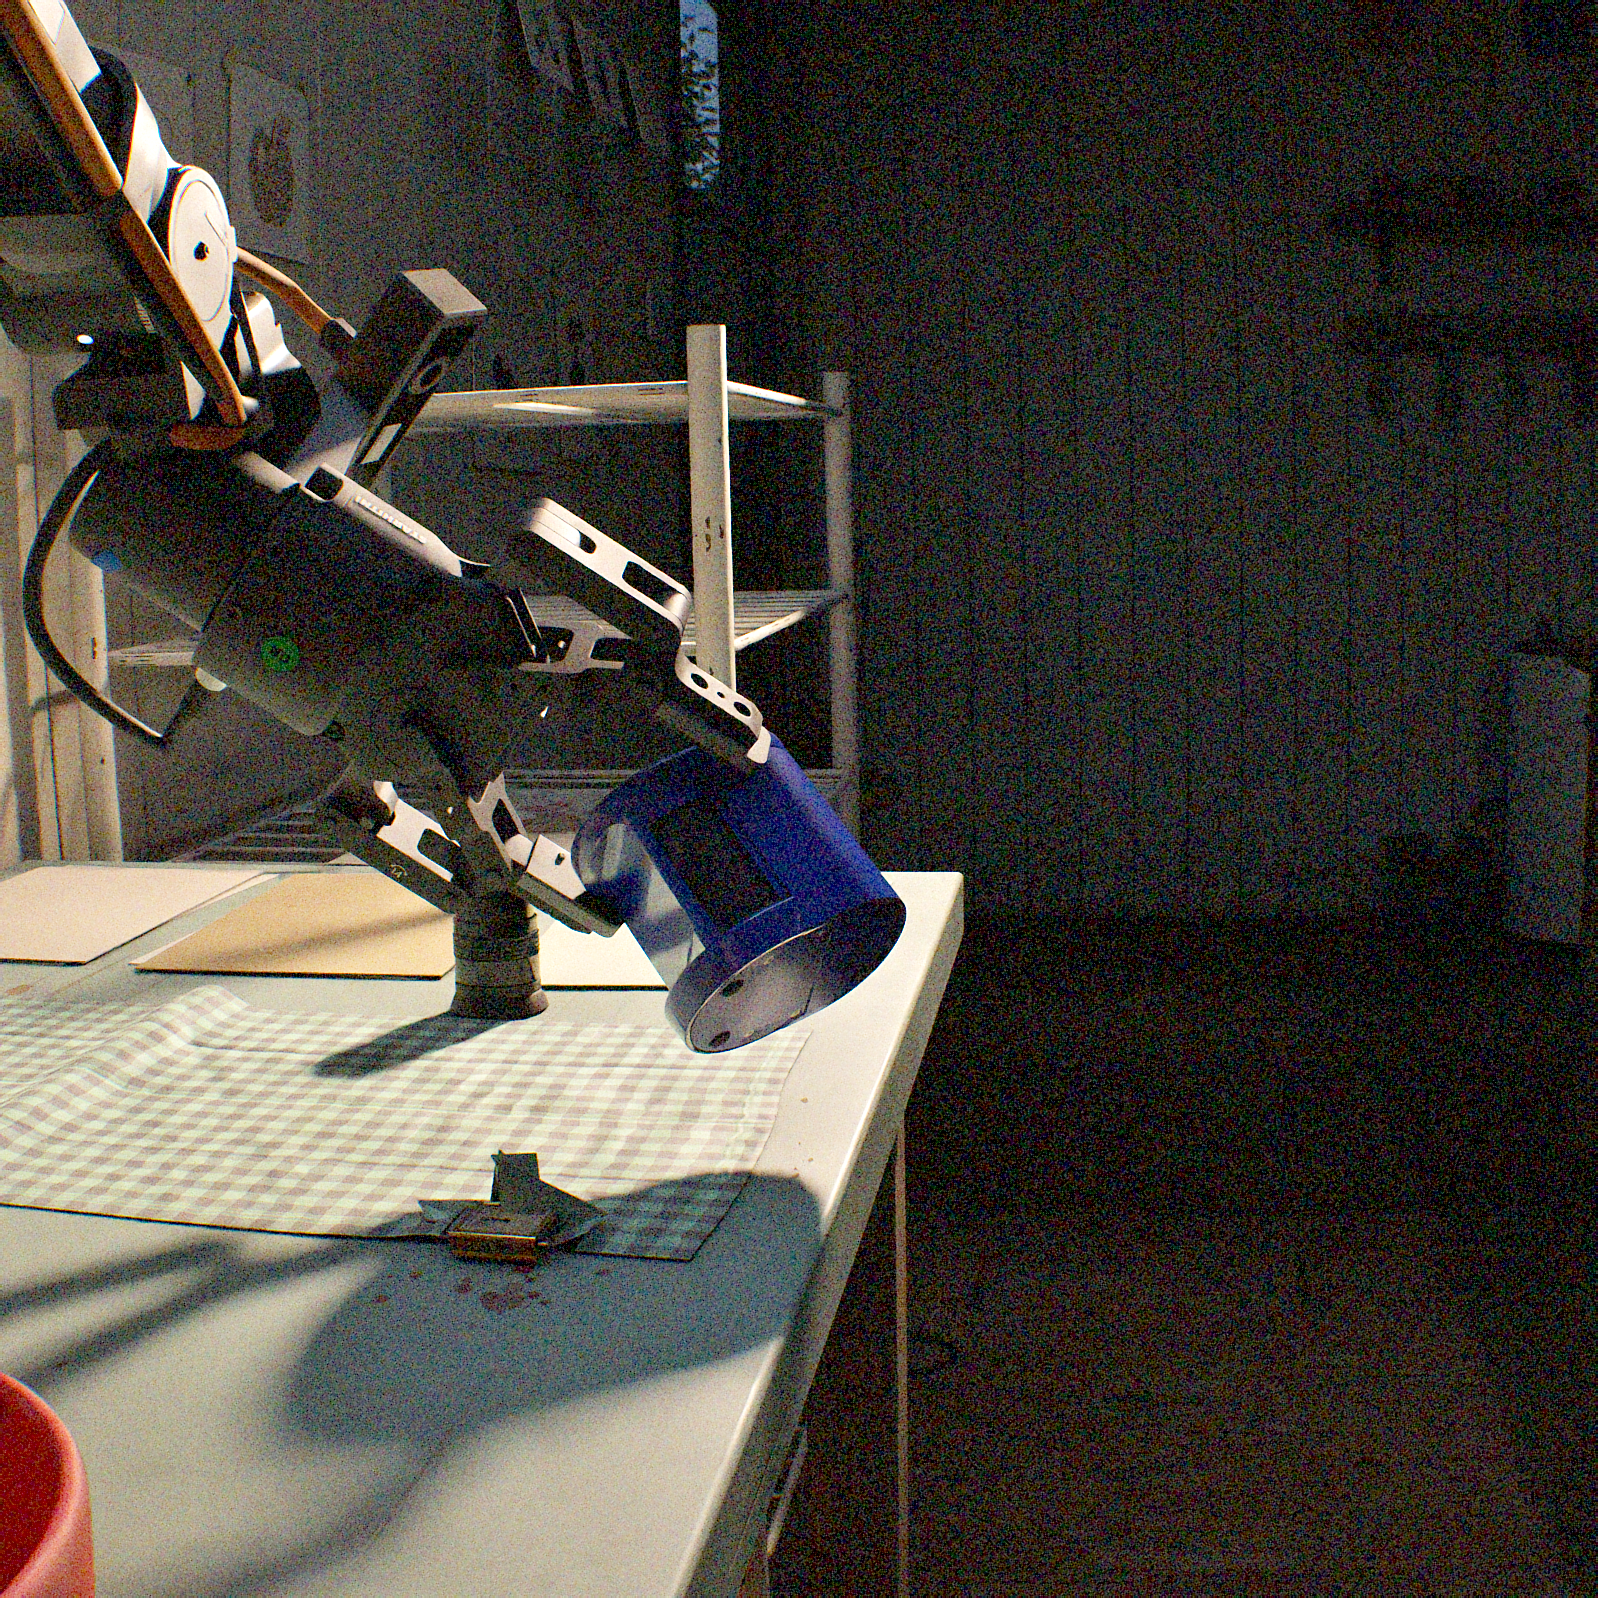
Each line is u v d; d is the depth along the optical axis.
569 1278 0.496
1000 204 3.989
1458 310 3.864
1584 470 3.870
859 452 4.122
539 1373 0.439
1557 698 3.592
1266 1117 2.828
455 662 0.567
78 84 0.450
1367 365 3.915
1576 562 3.903
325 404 0.639
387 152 1.707
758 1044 0.704
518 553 0.548
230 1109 0.633
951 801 4.204
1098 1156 2.699
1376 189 3.733
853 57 3.988
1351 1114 2.818
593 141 2.417
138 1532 0.359
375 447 0.667
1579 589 3.911
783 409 1.433
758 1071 0.671
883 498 4.127
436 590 0.561
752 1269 0.500
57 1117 0.614
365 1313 0.472
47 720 1.150
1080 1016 3.419
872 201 4.031
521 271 2.126
